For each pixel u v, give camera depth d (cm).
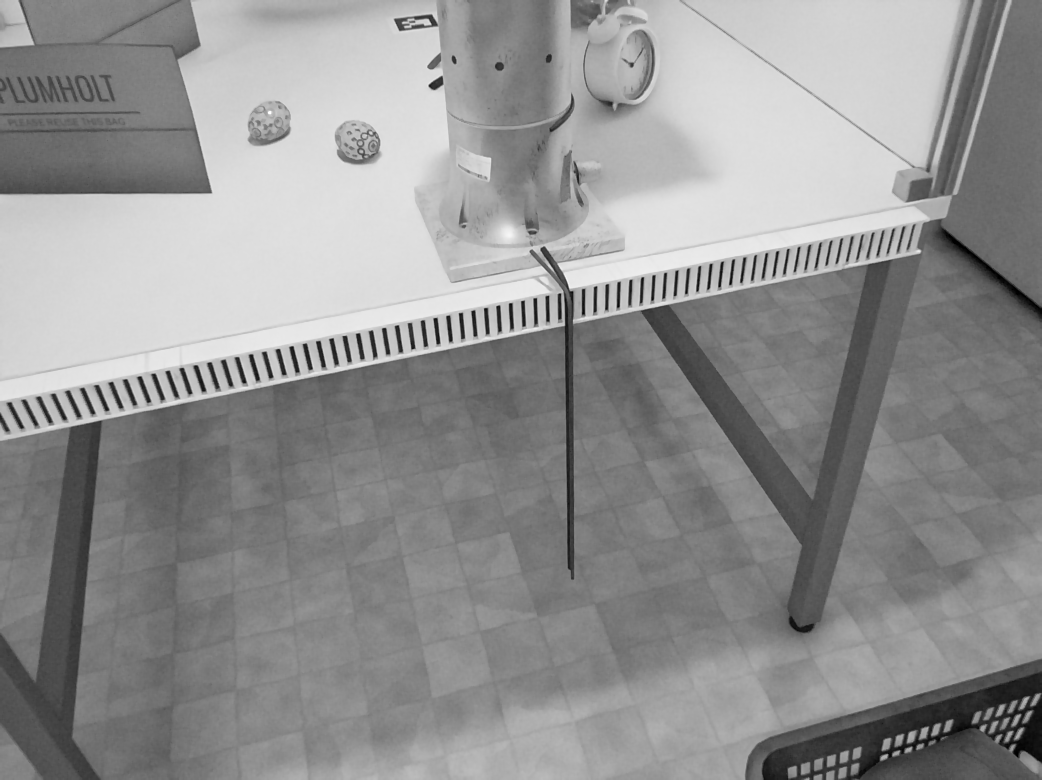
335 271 93.9
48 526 177.9
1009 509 171.7
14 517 180.1
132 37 133.7
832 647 150.4
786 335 215.7
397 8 158.9
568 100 89.0
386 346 89.0
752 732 139.5
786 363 207.7
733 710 142.4
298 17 157.4
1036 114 205.8
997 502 173.1
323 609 160.3
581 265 93.0
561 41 84.0
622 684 146.7
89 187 108.8
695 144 113.2
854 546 166.4
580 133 116.9
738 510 174.3
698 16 149.7
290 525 175.8
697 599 158.9
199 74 138.5
